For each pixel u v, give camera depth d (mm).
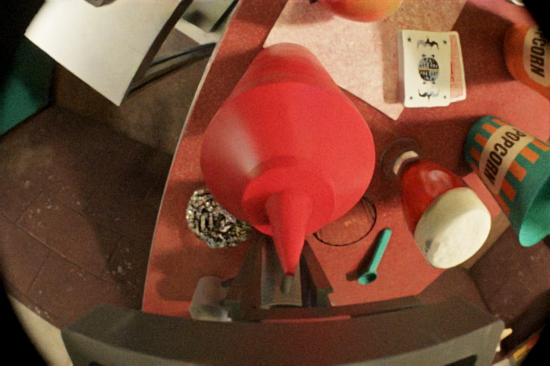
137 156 1181
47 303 460
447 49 231
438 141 316
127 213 900
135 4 260
